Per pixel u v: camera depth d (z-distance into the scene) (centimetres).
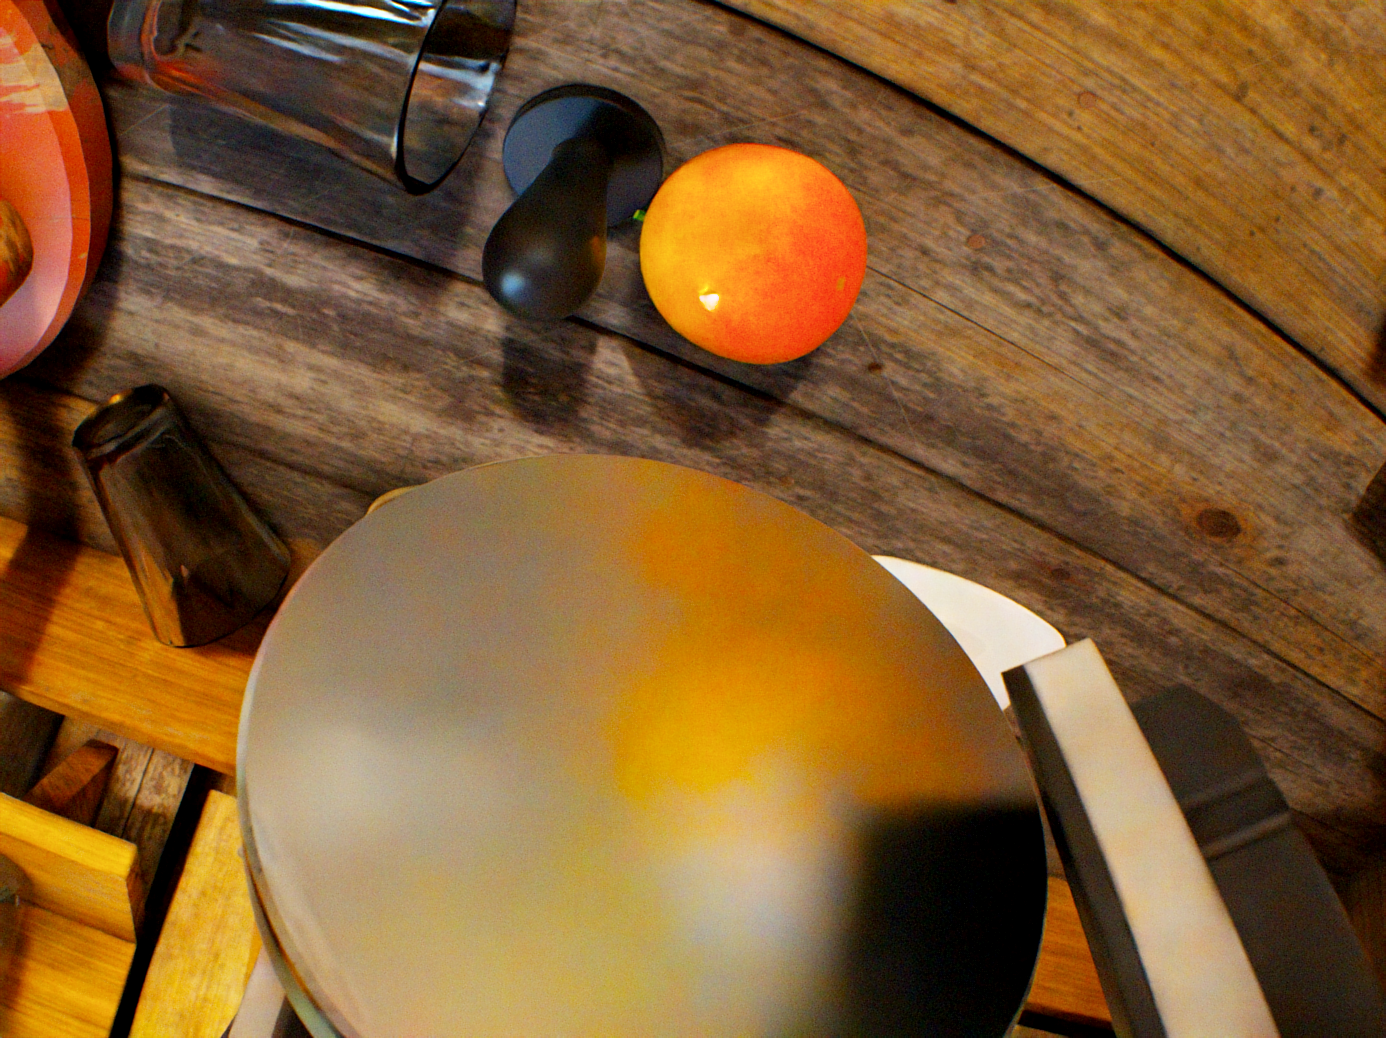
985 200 34.6
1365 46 24.2
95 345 48.0
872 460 46.9
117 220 41.2
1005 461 45.2
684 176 32.3
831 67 31.6
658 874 6.8
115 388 50.5
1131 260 35.0
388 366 47.1
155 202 40.3
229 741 60.7
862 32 30.1
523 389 47.1
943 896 7.3
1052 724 6.4
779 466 48.3
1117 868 5.3
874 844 7.4
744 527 8.8
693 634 8.0
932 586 52.8
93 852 45.0
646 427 47.8
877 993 6.7
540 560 8.0
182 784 60.6
